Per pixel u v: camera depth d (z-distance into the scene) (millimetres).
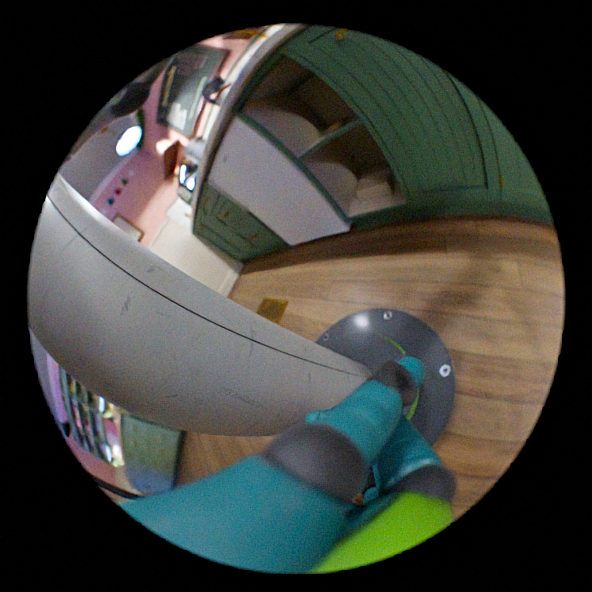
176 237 1592
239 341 116
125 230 1102
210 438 864
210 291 131
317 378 165
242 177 698
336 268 801
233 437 713
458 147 149
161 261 101
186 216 1485
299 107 478
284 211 869
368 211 630
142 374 59
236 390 100
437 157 235
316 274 897
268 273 1396
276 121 423
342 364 231
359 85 143
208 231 1541
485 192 183
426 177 326
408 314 404
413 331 372
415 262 492
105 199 757
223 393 93
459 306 316
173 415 71
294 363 150
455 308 325
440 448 173
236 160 588
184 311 91
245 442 635
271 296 1153
